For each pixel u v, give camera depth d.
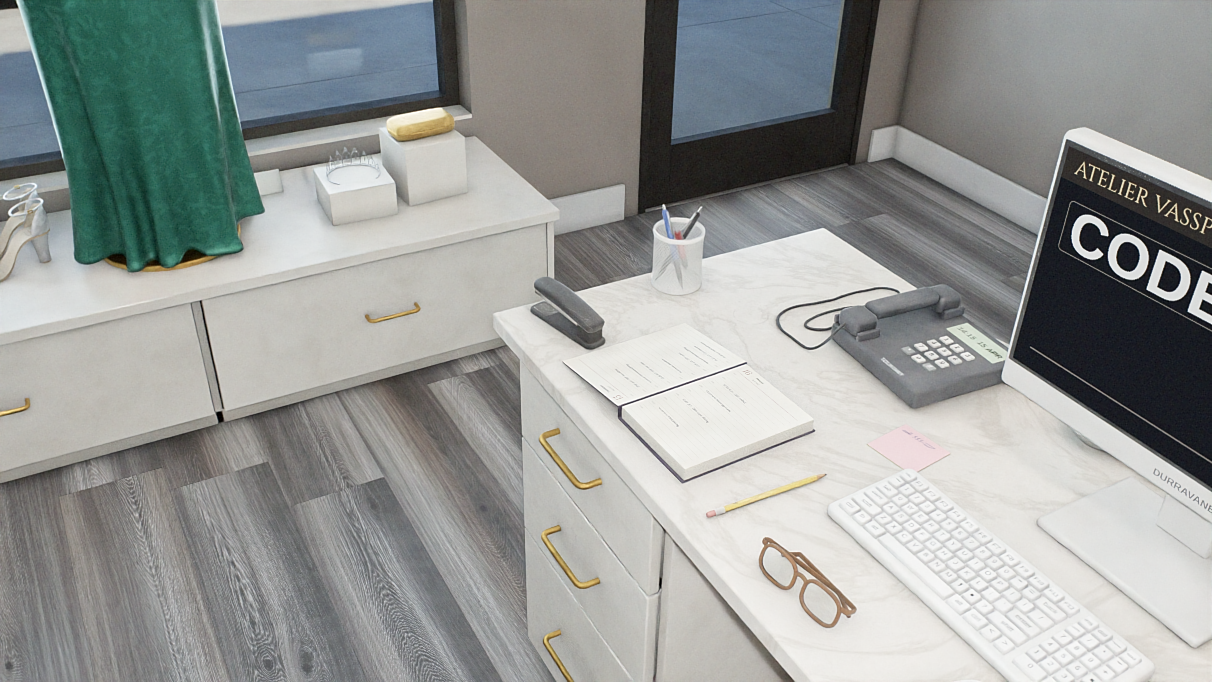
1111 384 1.243
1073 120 3.447
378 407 2.763
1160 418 1.197
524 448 1.778
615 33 3.341
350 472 2.547
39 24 2.226
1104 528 1.278
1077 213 1.226
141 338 2.460
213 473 2.532
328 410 2.748
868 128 4.081
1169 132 3.166
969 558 1.218
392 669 2.065
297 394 2.761
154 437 2.620
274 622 2.156
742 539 1.265
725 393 1.475
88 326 2.386
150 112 2.350
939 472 1.377
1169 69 3.117
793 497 1.330
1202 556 1.238
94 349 2.418
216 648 2.097
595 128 3.474
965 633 1.138
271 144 3.003
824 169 4.077
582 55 3.321
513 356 2.974
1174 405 1.177
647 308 1.699
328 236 2.686
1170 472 1.206
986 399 1.514
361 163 2.831
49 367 2.388
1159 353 1.177
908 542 1.244
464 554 2.328
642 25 3.375
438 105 3.264
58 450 2.493
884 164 4.142
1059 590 1.182
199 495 2.466
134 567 2.273
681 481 1.347
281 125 3.056
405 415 2.738
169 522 2.390
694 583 1.480
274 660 2.076
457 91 3.272
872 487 1.324
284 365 2.678
